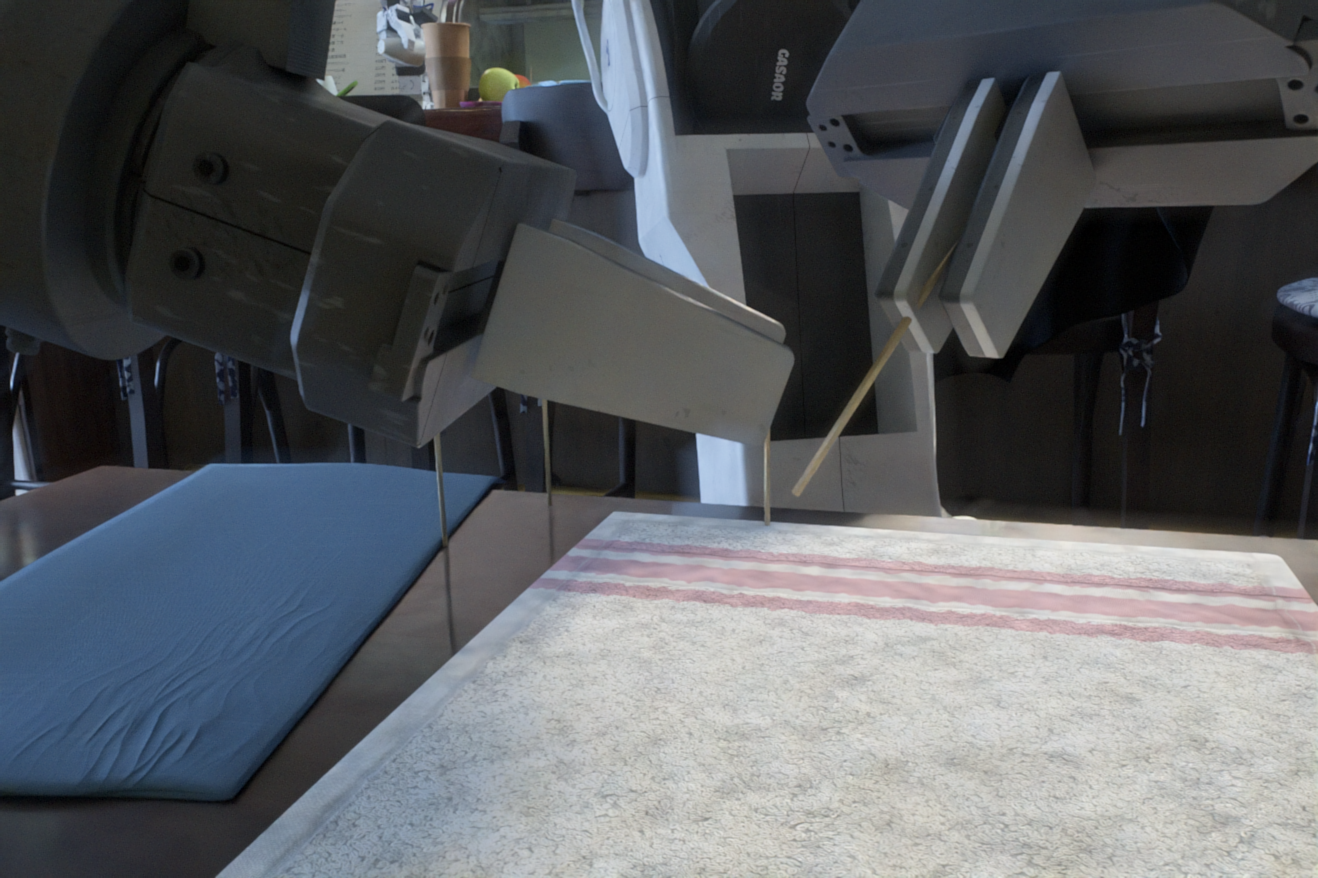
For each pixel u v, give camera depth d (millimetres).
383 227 183
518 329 222
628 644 334
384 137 192
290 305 204
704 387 222
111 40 205
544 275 219
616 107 649
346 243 184
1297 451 1932
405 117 1691
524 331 222
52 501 510
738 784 258
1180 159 249
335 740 289
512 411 2326
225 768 273
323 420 2457
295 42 229
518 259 219
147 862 239
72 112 201
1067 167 251
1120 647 324
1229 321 1912
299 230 201
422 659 336
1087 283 1425
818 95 287
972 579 380
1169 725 279
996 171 237
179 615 367
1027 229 239
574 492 2251
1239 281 1892
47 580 398
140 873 235
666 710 293
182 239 203
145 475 551
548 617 356
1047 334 1426
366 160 188
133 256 205
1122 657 318
